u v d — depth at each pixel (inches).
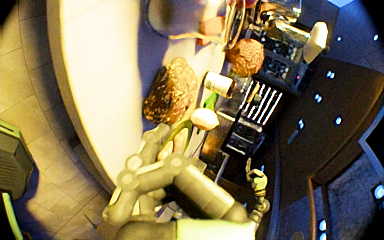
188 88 7.69
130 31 3.92
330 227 20.84
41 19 11.70
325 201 30.14
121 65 4.42
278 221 53.51
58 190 30.74
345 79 40.50
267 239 48.03
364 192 14.70
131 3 3.22
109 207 2.28
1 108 10.16
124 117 5.89
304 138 72.72
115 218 2.12
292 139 89.33
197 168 24.08
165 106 7.03
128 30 3.83
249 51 14.01
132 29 3.94
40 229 20.88
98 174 27.97
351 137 24.01
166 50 6.30
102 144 5.19
